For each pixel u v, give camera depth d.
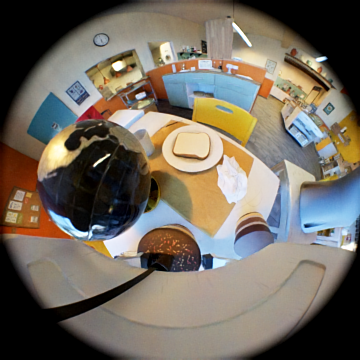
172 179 0.245
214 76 0.512
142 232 0.213
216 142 0.241
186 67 0.672
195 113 0.460
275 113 1.230
